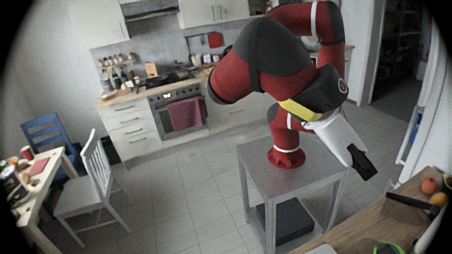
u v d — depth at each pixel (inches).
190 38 101.49
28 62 78.79
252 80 12.80
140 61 97.77
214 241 61.14
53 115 73.68
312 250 21.89
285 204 58.06
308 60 11.66
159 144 96.48
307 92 11.84
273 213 37.97
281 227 52.02
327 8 21.27
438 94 27.00
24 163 59.18
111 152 99.06
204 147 105.58
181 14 84.45
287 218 54.05
